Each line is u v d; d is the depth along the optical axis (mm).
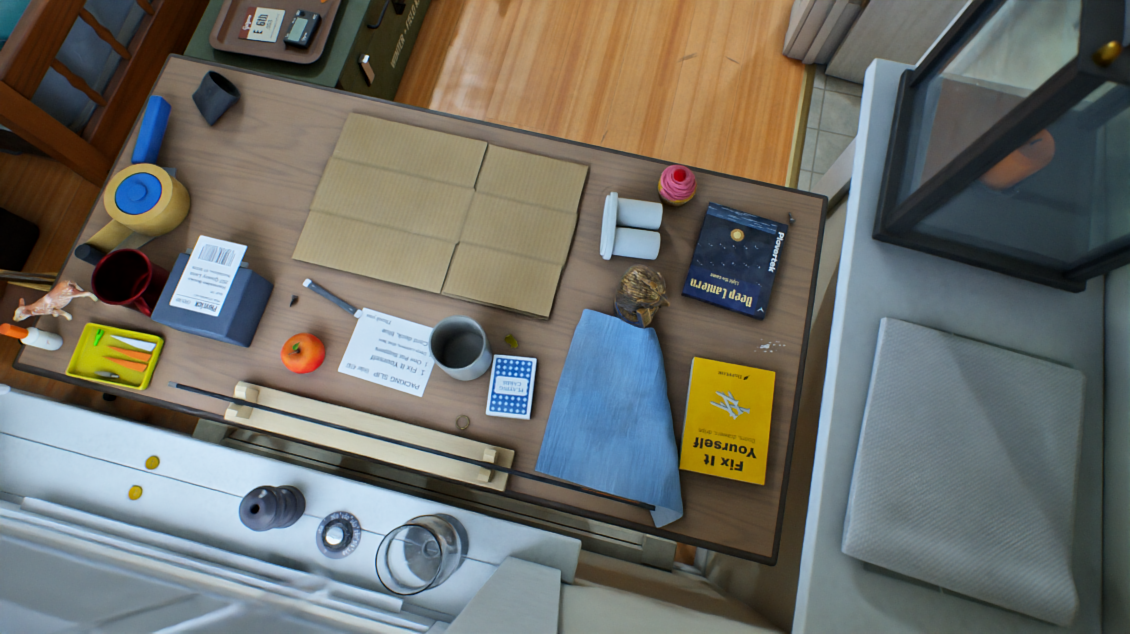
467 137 1058
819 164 1869
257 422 910
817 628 410
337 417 912
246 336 938
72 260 996
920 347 453
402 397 934
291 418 912
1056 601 396
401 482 1439
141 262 956
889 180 482
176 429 1651
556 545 847
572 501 892
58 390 1681
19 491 868
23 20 1308
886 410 442
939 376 449
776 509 888
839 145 1887
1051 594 398
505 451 898
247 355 952
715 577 1372
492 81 1953
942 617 412
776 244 987
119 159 1048
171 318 891
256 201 1025
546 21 2016
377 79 1767
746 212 1018
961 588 404
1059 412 440
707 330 962
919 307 472
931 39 1701
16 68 1296
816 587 417
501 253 991
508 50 1985
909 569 407
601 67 1967
